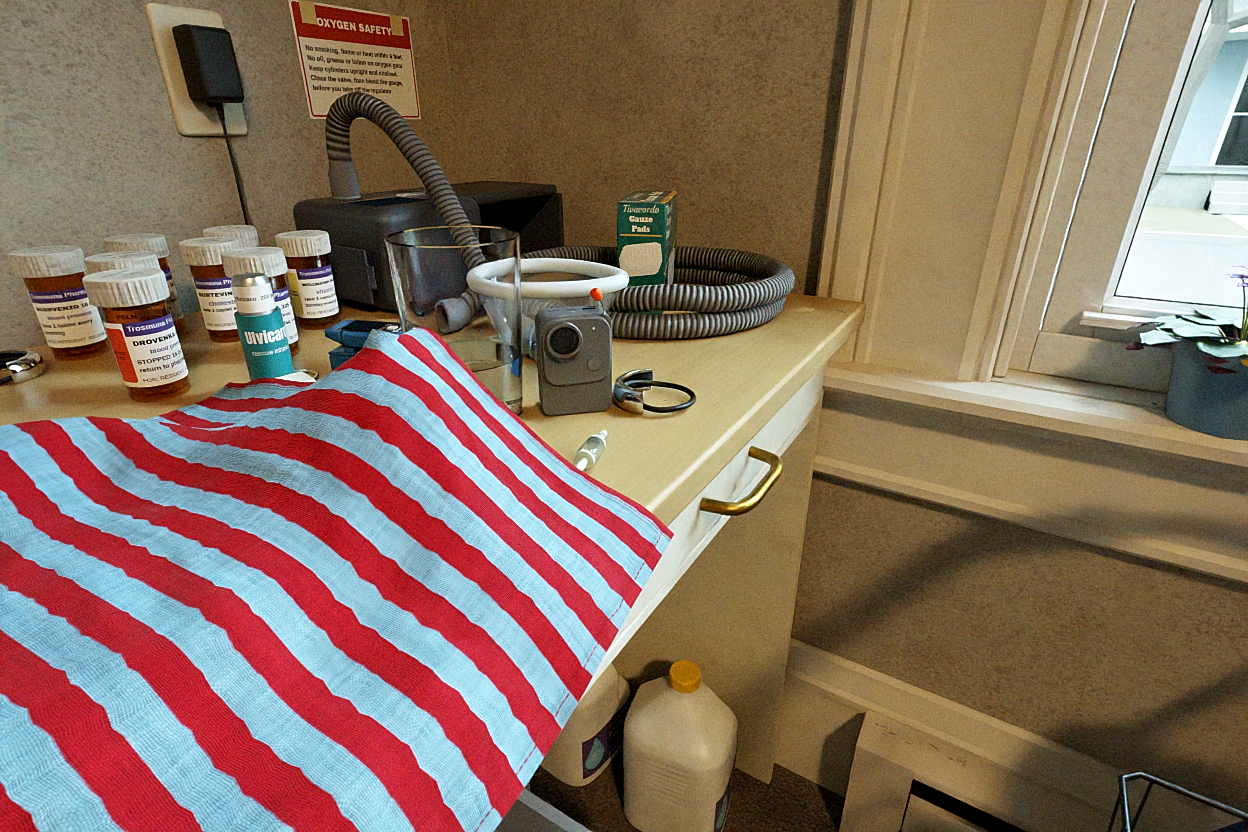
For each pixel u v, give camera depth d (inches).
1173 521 25.29
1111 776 30.38
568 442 15.65
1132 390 26.30
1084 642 29.27
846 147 26.33
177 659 8.17
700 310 22.46
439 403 11.58
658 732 34.18
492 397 13.15
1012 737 32.27
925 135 25.11
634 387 18.65
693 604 37.71
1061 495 27.01
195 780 7.51
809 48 26.72
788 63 27.32
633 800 36.25
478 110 36.42
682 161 31.21
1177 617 26.99
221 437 12.24
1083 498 26.62
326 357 21.28
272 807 7.29
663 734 34.08
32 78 22.11
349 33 31.07
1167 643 27.53
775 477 19.57
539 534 11.18
